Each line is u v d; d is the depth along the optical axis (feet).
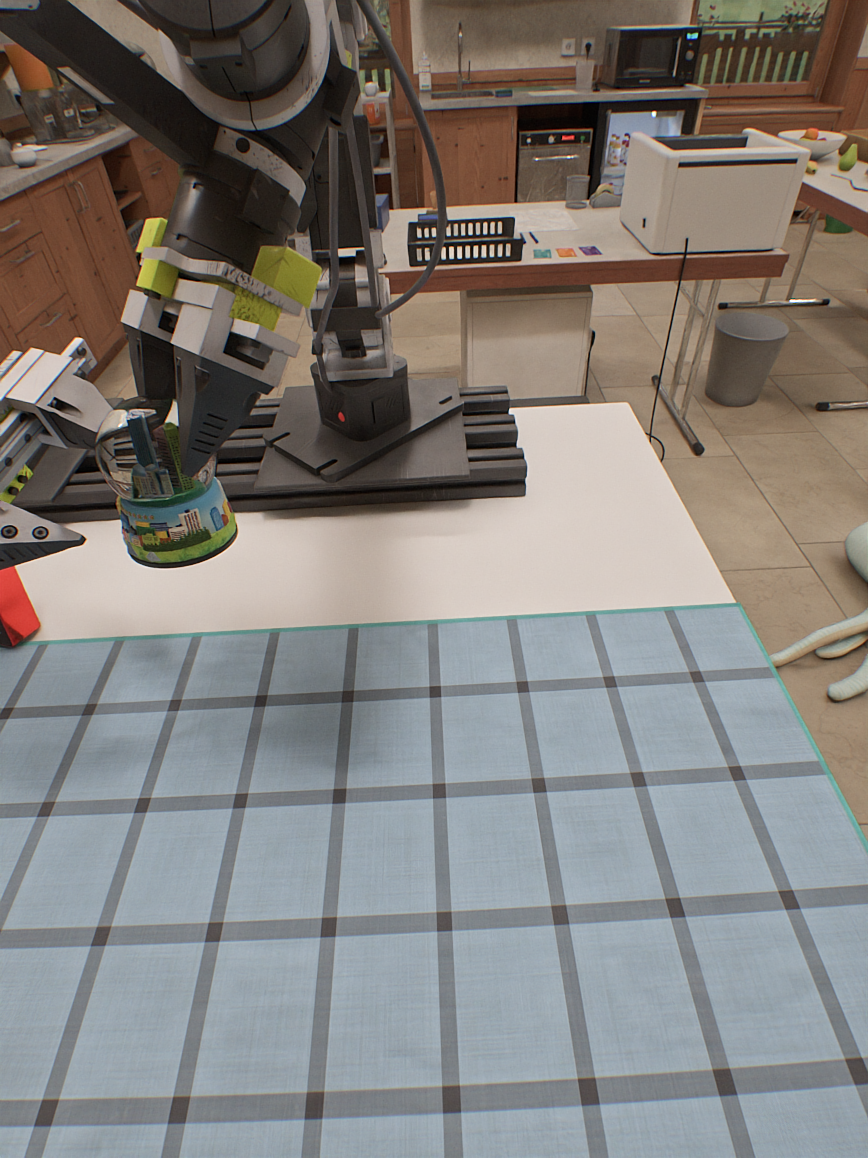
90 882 1.292
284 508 2.220
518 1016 1.090
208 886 1.278
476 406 2.507
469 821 1.358
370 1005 1.112
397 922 1.214
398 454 2.187
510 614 1.809
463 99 11.800
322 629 1.794
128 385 9.822
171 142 0.885
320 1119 0.996
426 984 1.133
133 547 1.145
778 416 8.263
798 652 5.151
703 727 1.503
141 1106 1.015
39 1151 0.974
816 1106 0.977
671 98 11.731
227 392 0.936
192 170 0.943
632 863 1.276
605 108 11.977
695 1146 0.950
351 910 1.233
